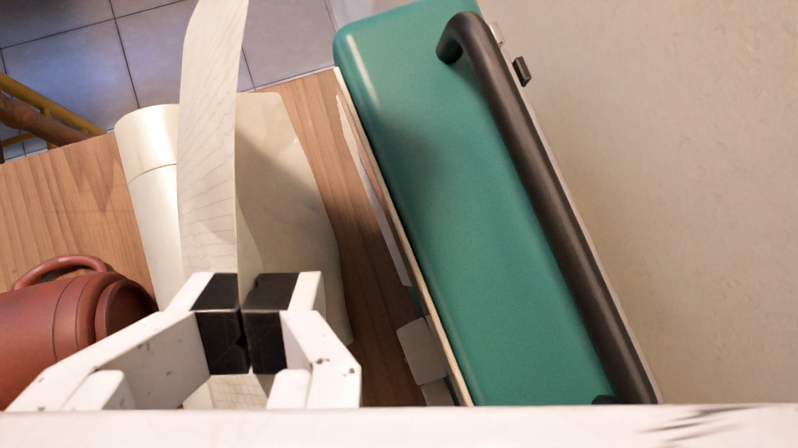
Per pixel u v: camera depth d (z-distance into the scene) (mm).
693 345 198
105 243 322
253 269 95
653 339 227
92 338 237
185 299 87
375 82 196
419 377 241
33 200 324
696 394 207
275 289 90
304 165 333
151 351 76
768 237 145
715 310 179
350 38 199
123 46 1281
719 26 138
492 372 180
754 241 151
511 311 184
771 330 155
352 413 52
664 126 174
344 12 1001
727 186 154
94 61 1271
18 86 885
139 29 1291
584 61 210
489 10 290
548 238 157
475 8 205
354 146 259
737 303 166
